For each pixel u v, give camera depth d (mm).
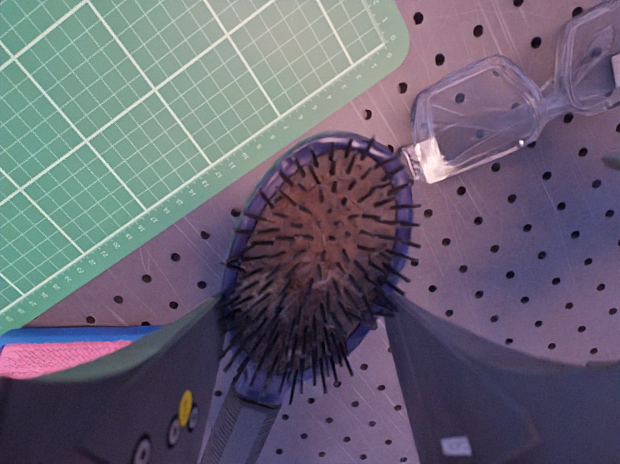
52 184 211
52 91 196
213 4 188
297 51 198
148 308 245
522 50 209
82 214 218
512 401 64
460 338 92
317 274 135
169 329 103
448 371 89
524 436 61
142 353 86
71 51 191
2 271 226
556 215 244
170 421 93
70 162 208
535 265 256
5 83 193
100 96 198
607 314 274
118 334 236
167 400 91
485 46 207
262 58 198
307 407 283
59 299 235
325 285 136
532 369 64
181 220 227
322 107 208
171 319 249
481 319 267
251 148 213
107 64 194
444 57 207
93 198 216
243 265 138
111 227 222
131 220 222
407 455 307
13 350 216
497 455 70
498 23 204
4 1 182
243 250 131
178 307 246
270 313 142
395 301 131
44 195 213
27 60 190
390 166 128
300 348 149
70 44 189
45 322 243
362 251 135
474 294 260
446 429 93
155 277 238
